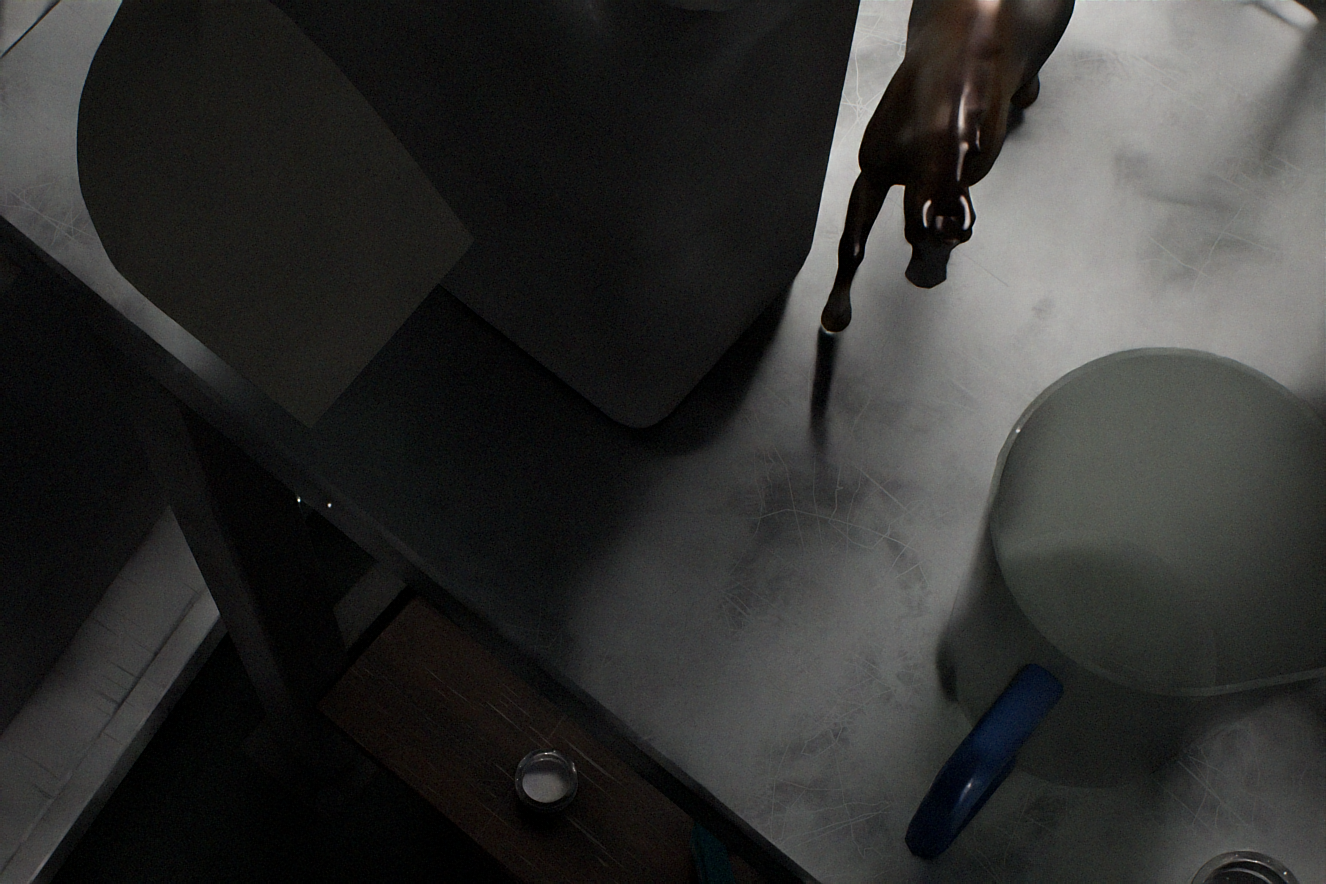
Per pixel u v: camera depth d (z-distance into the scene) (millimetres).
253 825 1680
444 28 670
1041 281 860
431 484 840
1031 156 874
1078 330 854
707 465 841
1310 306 856
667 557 831
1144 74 883
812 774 808
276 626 1355
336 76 477
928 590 827
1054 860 799
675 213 685
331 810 1674
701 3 635
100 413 1500
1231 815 803
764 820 804
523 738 1509
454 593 831
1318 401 845
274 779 1690
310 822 1680
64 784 1541
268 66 456
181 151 460
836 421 845
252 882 1669
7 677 1499
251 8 439
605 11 637
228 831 1679
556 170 693
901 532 833
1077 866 798
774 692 817
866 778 808
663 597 827
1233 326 854
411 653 1526
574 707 835
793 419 846
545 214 726
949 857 800
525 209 734
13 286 1526
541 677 834
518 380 851
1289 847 799
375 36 709
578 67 639
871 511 835
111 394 1503
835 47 700
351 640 1545
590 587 828
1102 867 798
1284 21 889
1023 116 879
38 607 1482
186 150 460
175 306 501
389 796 1685
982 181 872
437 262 579
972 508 835
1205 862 798
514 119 686
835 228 867
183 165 463
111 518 1511
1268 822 802
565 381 835
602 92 638
